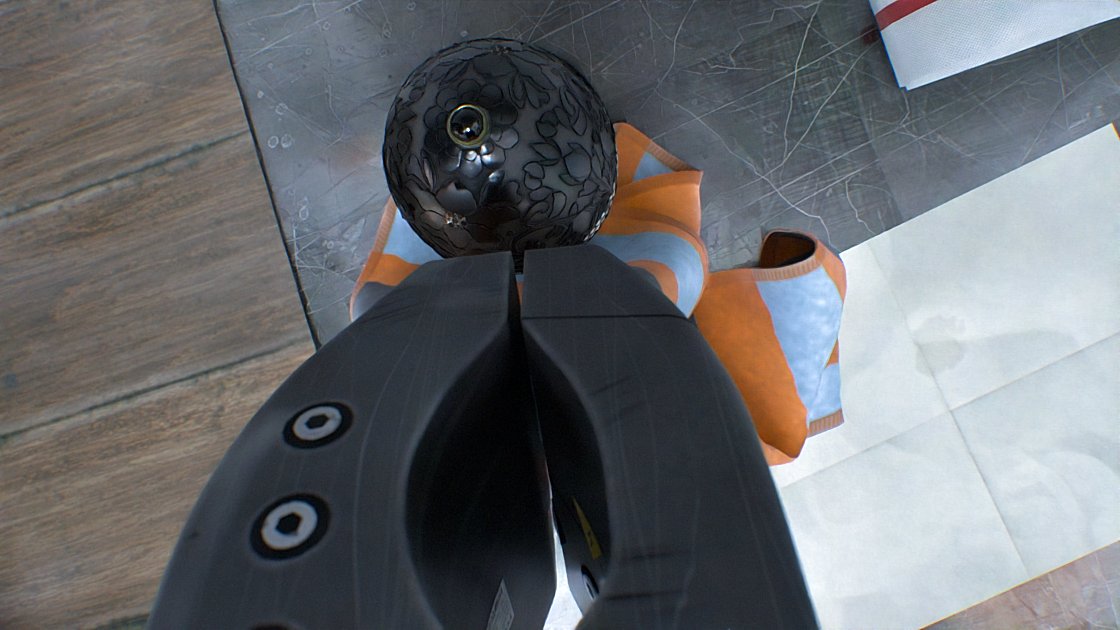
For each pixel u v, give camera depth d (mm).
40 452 288
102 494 286
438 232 174
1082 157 257
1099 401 257
